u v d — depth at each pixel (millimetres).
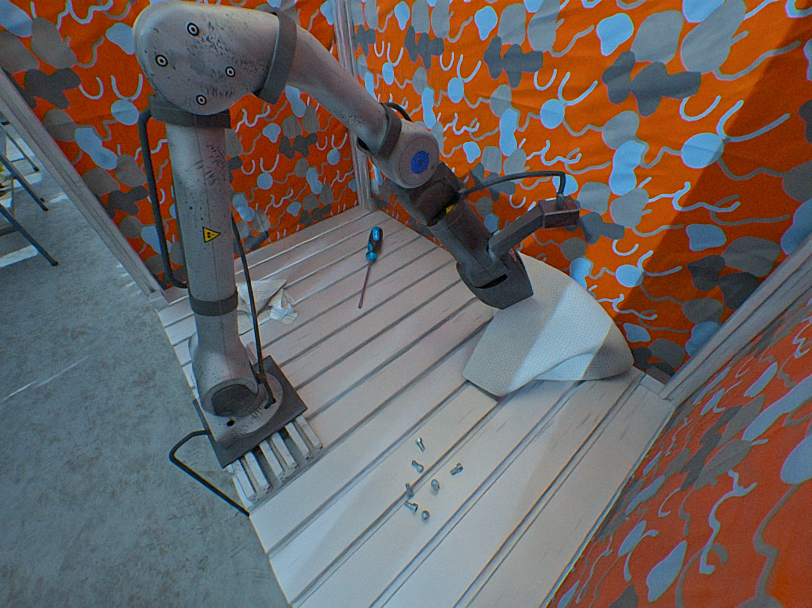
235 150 729
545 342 544
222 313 382
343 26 712
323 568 413
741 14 322
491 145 602
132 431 1341
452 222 463
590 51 426
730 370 405
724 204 397
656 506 295
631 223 485
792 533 134
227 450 482
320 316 707
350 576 406
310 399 573
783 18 305
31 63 494
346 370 611
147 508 1146
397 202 913
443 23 561
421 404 559
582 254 568
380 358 627
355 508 457
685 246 448
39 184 2979
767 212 373
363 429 533
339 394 580
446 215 458
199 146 293
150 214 689
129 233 682
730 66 343
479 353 589
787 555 128
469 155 650
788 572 122
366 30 700
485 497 460
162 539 1082
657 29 370
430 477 481
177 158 289
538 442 509
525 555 414
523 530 442
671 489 292
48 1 476
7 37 469
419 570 408
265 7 635
